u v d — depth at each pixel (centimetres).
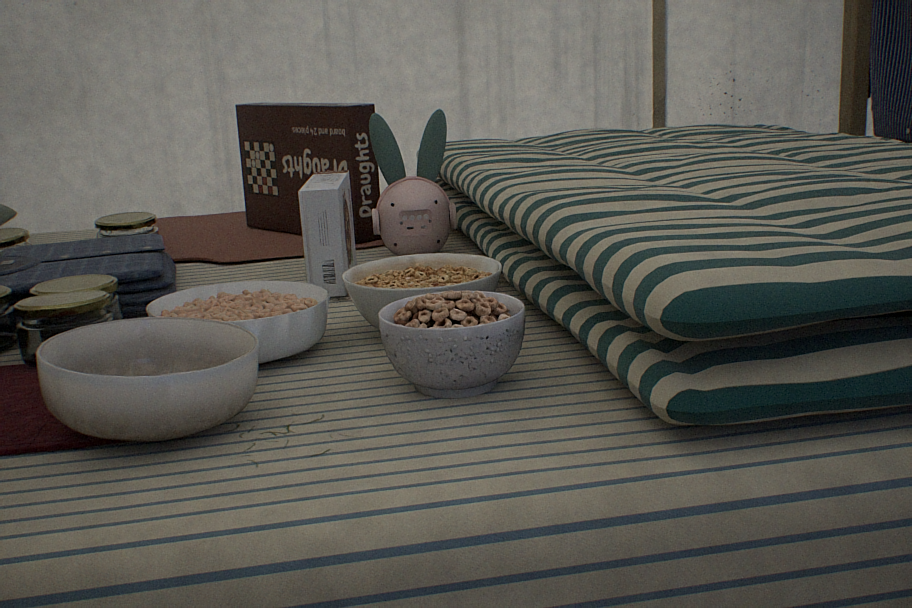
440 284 96.0
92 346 77.5
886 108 189.2
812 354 65.8
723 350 67.5
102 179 188.0
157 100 186.3
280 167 150.9
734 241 73.1
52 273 110.0
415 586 58.1
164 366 80.6
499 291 110.7
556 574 59.6
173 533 57.7
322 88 191.7
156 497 62.1
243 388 71.0
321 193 108.7
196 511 59.8
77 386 65.8
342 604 57.6
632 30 199.3
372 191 141.9
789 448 64.7
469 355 73.4
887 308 63.1
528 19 195.9
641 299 64.8
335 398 78.6
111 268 111.1
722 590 62.0
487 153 149.2
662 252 69.1
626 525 60.1
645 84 202.7
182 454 68.9
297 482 63.0
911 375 64.4
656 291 63.5
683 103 205.3
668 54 202.1
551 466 63.5
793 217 84.5
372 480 62.7
